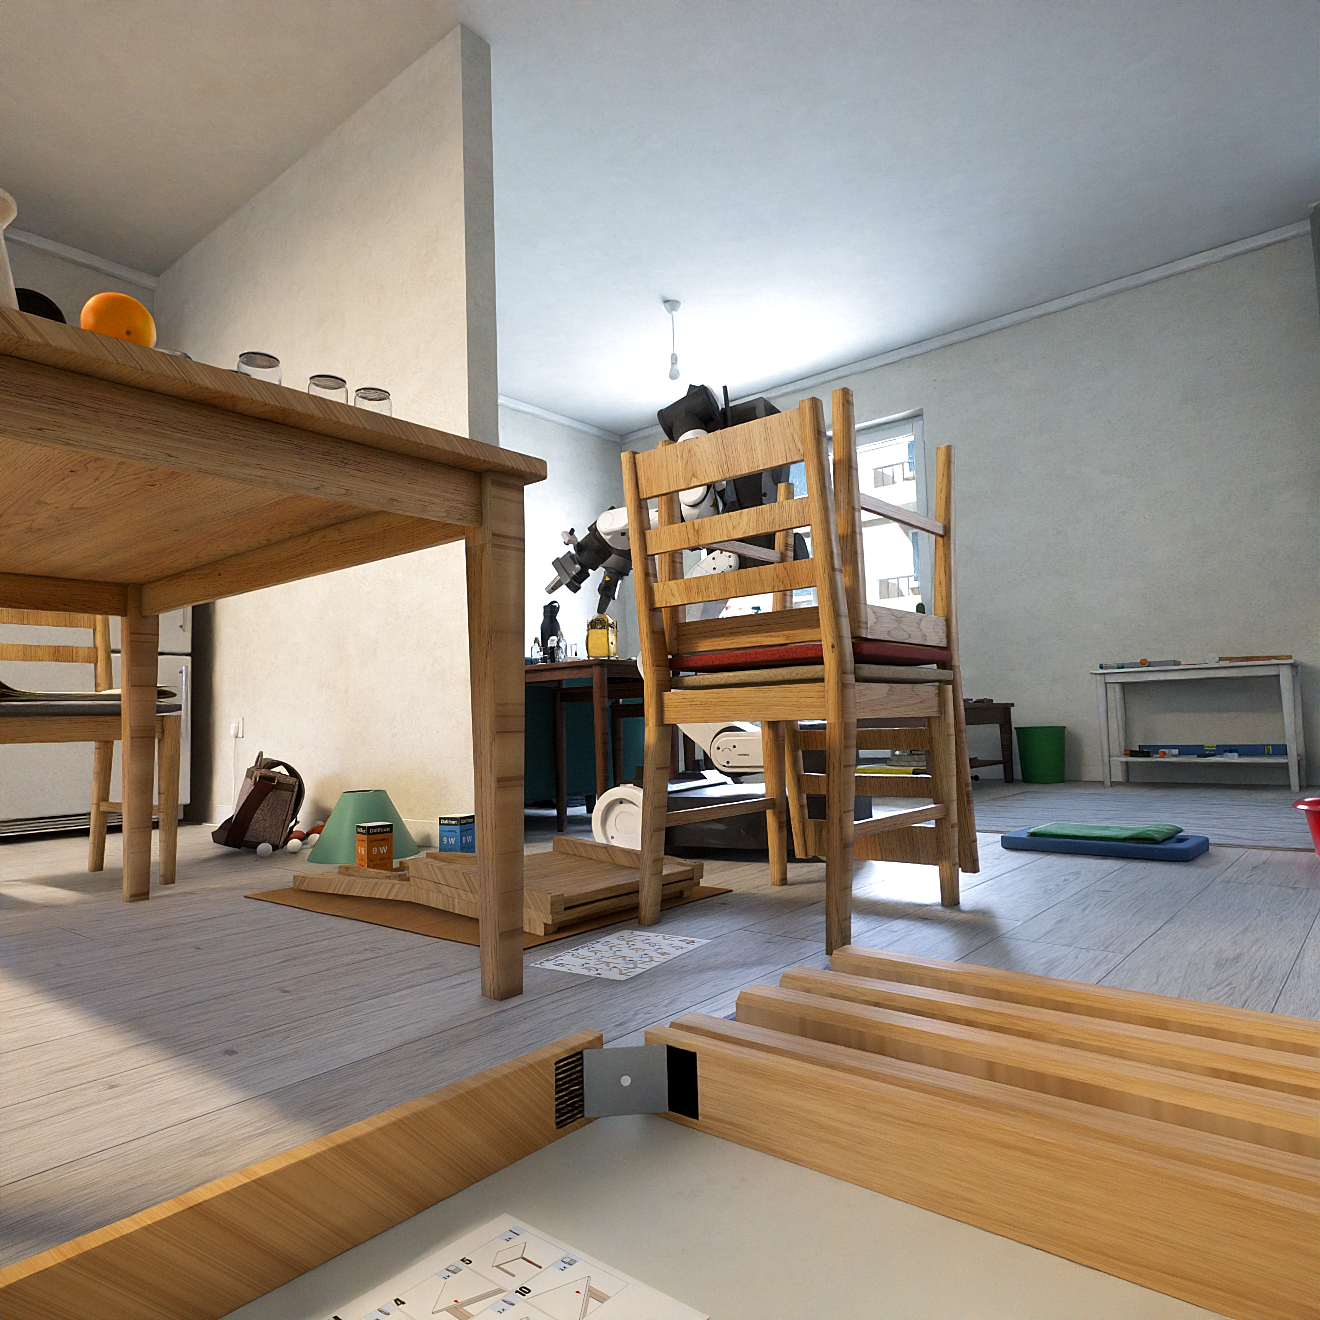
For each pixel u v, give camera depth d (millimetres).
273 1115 869
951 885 1716
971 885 1916
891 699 1571
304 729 3338
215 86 3104
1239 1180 520
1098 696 4286
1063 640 4812
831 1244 585
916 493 5482
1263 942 1401
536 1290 546
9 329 792
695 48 2983
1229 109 3388
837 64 3076
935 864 1855
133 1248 500
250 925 1734
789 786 2053
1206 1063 816
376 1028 1109
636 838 2373
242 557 1754
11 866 2685
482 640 1241
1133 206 4002
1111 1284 539
